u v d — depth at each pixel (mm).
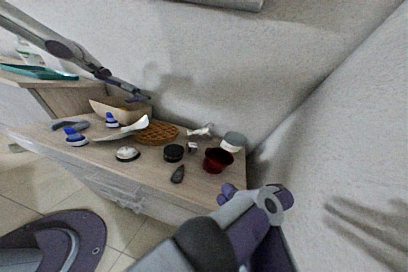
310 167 230
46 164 927
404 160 127
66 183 833
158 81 469
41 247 487
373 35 244
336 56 286
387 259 108
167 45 377
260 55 326
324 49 285
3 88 399
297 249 181
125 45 415
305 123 308
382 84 183
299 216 203
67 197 760
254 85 379
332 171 189
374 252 116
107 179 407
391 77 176
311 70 316
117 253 591
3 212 635
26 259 409
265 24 286
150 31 365
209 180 316
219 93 430
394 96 162
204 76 406
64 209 701
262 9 272
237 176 352
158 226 725
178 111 539
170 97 502
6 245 473
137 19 355
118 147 354
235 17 293
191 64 393
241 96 414
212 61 370
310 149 251
